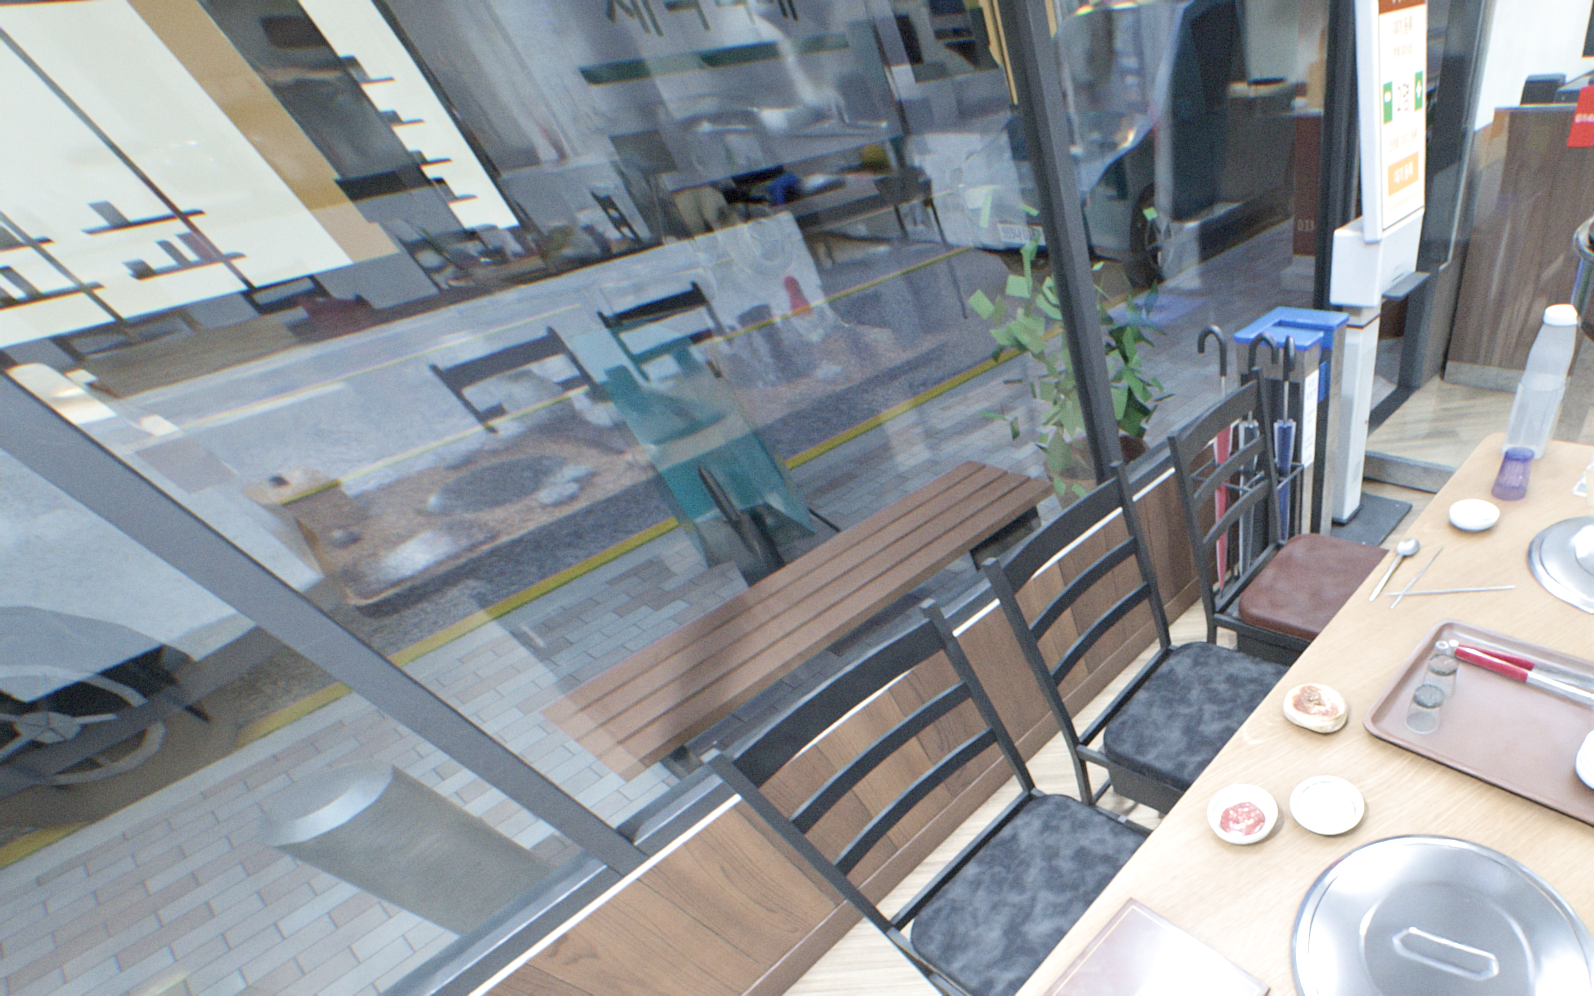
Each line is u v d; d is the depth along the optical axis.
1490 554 1.238
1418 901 0.784
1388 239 1.897
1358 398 2.303
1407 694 1.017
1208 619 1.728
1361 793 0.908
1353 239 1.910
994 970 1.079
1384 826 0.870
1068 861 1.206
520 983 1.124
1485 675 1.030
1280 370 1.909
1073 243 1.462
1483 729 0.959
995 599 1.680
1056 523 1.258
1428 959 0.737
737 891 1.389
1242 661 1.515
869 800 1.580
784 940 1.536
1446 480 2.731
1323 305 2.480
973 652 1.666
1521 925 0.753
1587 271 0.261
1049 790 1.931
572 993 1.199
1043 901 1.157
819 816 1.040
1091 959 0.775
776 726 0.947
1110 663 2.161
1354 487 2.589
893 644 1.052
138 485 0.677
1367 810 0.889
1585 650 1.052
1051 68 1.272
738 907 1.405
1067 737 1.430
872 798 1.585
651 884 1.238
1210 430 1.529
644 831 1.222
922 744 1.647
